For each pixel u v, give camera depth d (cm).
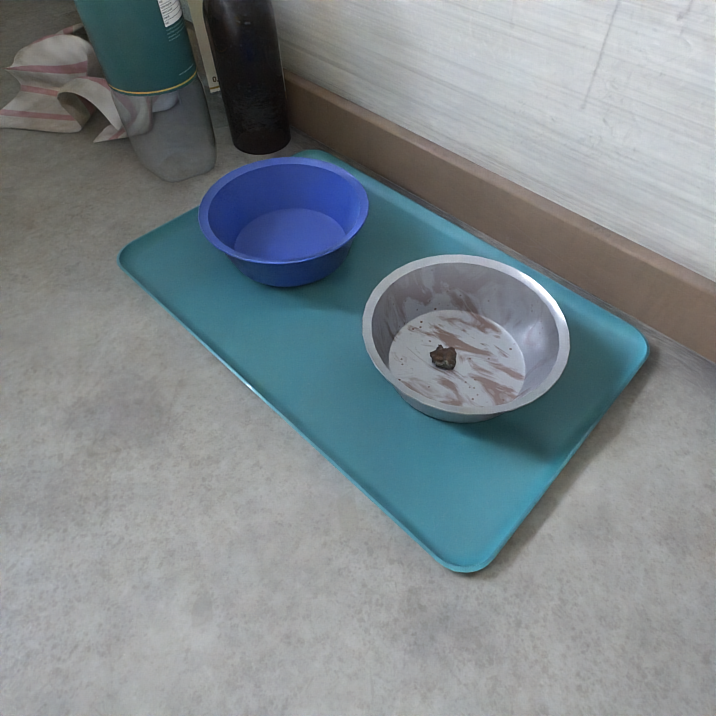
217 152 59.2
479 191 48.0
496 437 37.0
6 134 61.0
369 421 37.7
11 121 62.4
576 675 28.4
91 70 61.8
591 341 42.5
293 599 30.6
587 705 27.6
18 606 30.2
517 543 32.8
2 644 29.0
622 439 37.3
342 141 57.6
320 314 43.9
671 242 39.6
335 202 49.6
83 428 37.4
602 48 34.9
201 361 41.2
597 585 31.3
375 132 53.0
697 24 30.6
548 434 37.2
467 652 29.0
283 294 45.3
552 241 45.5
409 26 44.5
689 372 41.0
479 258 41.1
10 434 37.0
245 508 33.9
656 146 36.3
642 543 32.8
